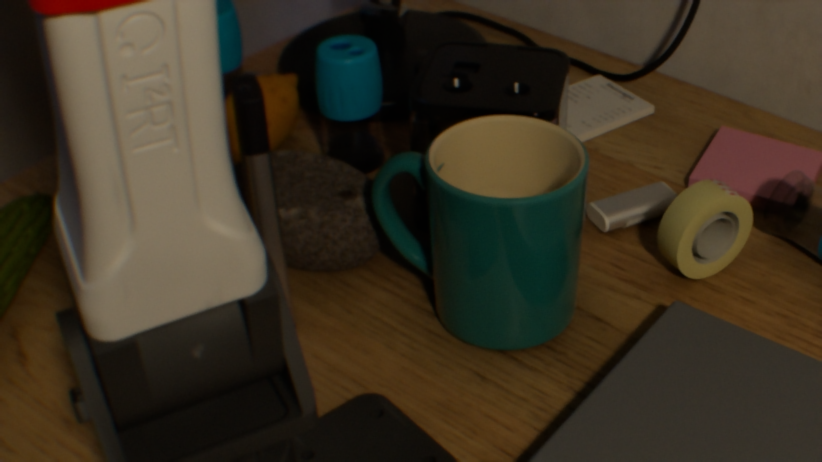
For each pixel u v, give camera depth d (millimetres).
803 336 584
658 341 533
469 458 489
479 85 592
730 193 590
